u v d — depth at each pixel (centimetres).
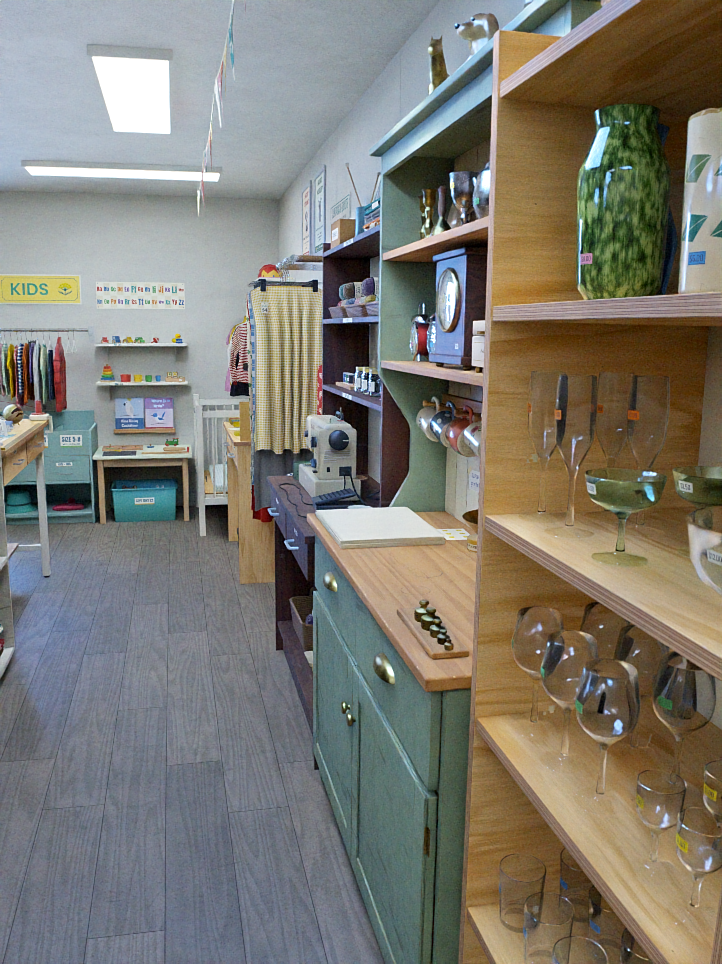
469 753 129.2
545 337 117.9
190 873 211.9
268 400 398.2
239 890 205.7
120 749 275.4
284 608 361.6
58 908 197.0
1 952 181.6
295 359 397.4
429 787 135.8
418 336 224.2
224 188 586.9
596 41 87.2
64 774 258.7
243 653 360.6
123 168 497.0
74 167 490.9
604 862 91.1
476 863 131.6
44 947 183.7
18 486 628.5
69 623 393.6
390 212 229.8
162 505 606.2
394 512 237.0
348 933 191.0
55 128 407.6
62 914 194.9
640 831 96.9
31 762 265.4
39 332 615.0
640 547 103.2
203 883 208.1
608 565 95.0
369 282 286.2
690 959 76.1
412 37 275.1
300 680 300.4
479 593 123.1
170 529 582.8
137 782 255.2
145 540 551.5
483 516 120.9
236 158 482.9
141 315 628.8
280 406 399.7
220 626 393.2
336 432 290.2
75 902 199.4
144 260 622.0
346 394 299.3
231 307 642.2
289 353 396.3
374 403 258.7
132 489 598.0
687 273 77.6
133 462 593.6
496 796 130.1
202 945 186.1
